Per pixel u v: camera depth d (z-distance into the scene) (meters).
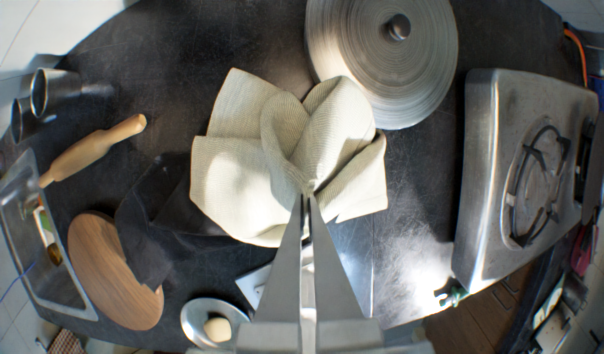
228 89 0.270
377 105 0.232
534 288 0.526
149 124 0.289
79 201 0.317
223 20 0.254
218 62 0.271
